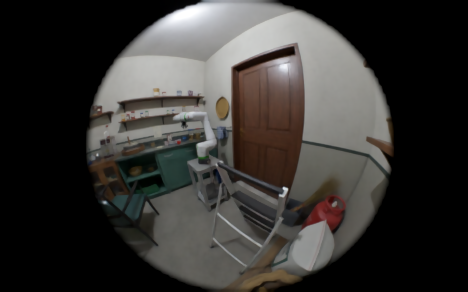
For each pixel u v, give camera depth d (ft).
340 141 1.934
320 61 1.639
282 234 2.509
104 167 1.903
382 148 0.336
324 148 2.326
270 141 4.061
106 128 2.357
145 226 2.090
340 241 0.855
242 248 2.127
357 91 1.208
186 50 3.821
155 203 3.533
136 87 3.218
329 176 2.282
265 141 4.241
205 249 1.984
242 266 1.465
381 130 0.765
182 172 4.975
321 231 1.029
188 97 5.456
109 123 2.471
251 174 5.335
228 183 2.014
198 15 1.397
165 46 2.778
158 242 1.689
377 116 0.885
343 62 1.151
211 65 5.263
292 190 3.339
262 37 2.479
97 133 1.869
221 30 2.656
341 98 1.637
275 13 1.373
